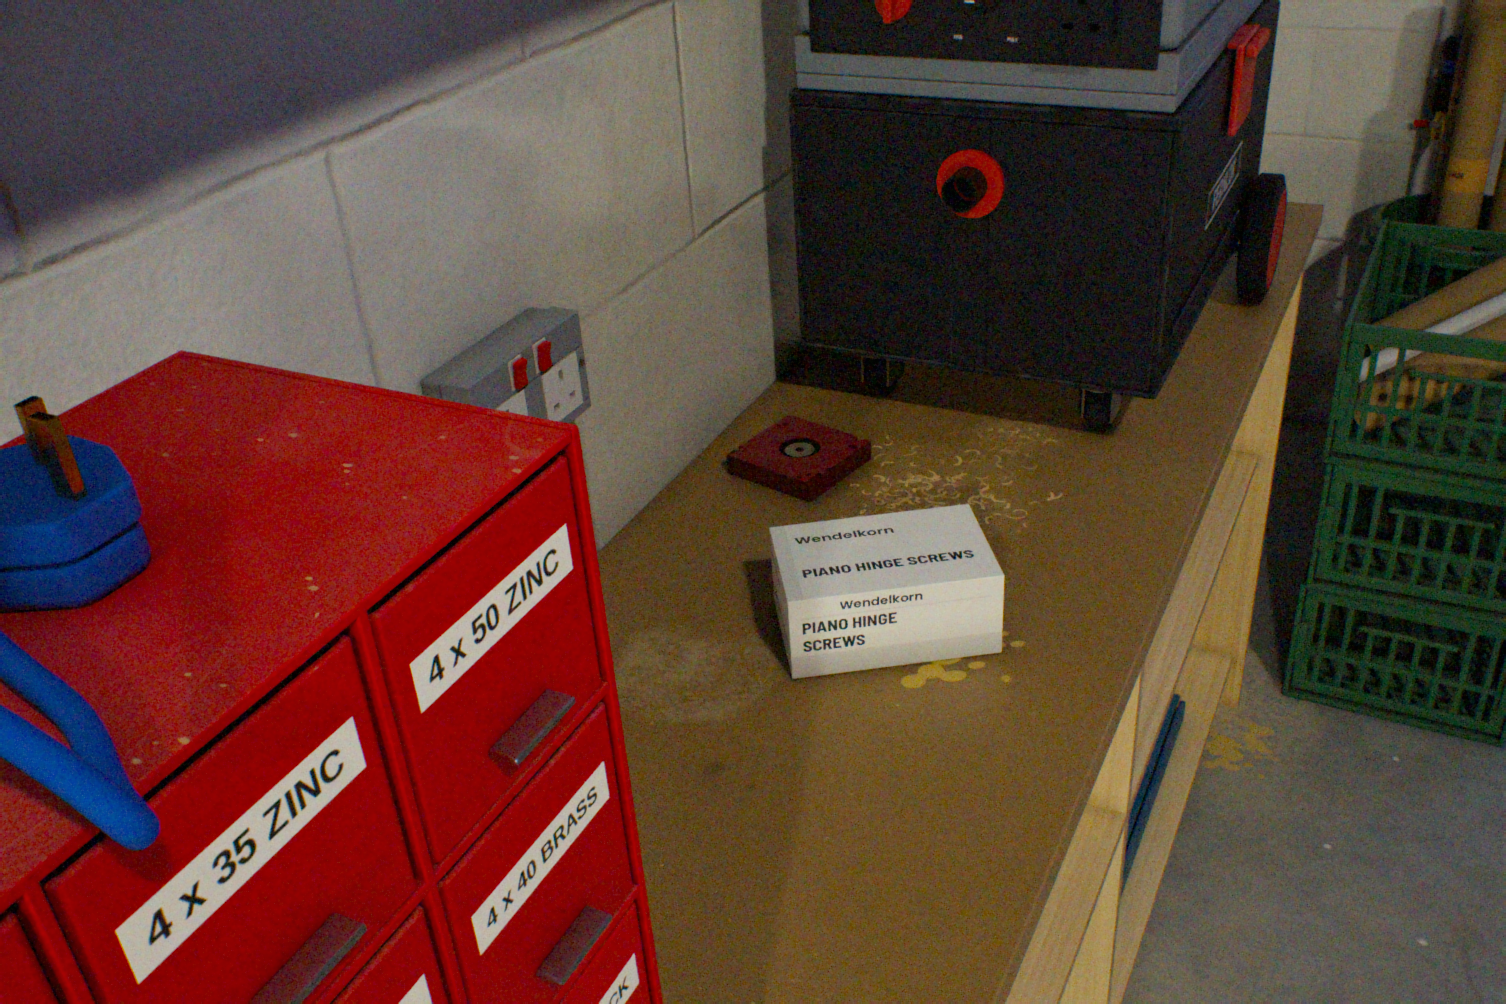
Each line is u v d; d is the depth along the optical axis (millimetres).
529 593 414
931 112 1253
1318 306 3097
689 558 1248
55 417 334
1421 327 2298
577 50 1099
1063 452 1371
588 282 1174
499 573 399
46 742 260
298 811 339
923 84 1247
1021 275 1291
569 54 1090
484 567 392
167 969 310
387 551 365
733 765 1007
